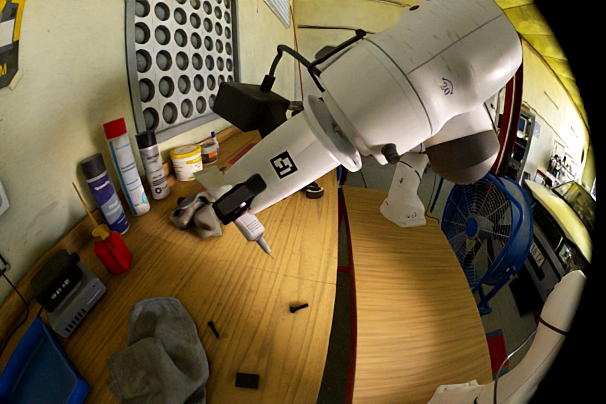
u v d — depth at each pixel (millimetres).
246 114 153
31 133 215
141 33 465
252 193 160
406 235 577
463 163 115
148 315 259
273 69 162
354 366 272
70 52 239
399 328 315
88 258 358
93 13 232
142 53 541
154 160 535
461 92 60
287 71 2617
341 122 117
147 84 627
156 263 371
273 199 153
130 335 217
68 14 159
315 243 418
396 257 502
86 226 407
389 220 656
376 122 95
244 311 289
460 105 68
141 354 182
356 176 2603
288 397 165
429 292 371
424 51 61
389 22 1983
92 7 215
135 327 231
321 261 373
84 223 400
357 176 2603
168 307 275
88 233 414
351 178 2551
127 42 399
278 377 192
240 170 158
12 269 164
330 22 2397
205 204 494
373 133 100
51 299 164
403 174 570
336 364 744
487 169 101
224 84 152
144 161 522
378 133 99
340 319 983
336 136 136
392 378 218
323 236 435
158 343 196
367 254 530
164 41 601
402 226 613
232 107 158
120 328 231
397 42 69
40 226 272
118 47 384
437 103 72
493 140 86
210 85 1005
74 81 294
